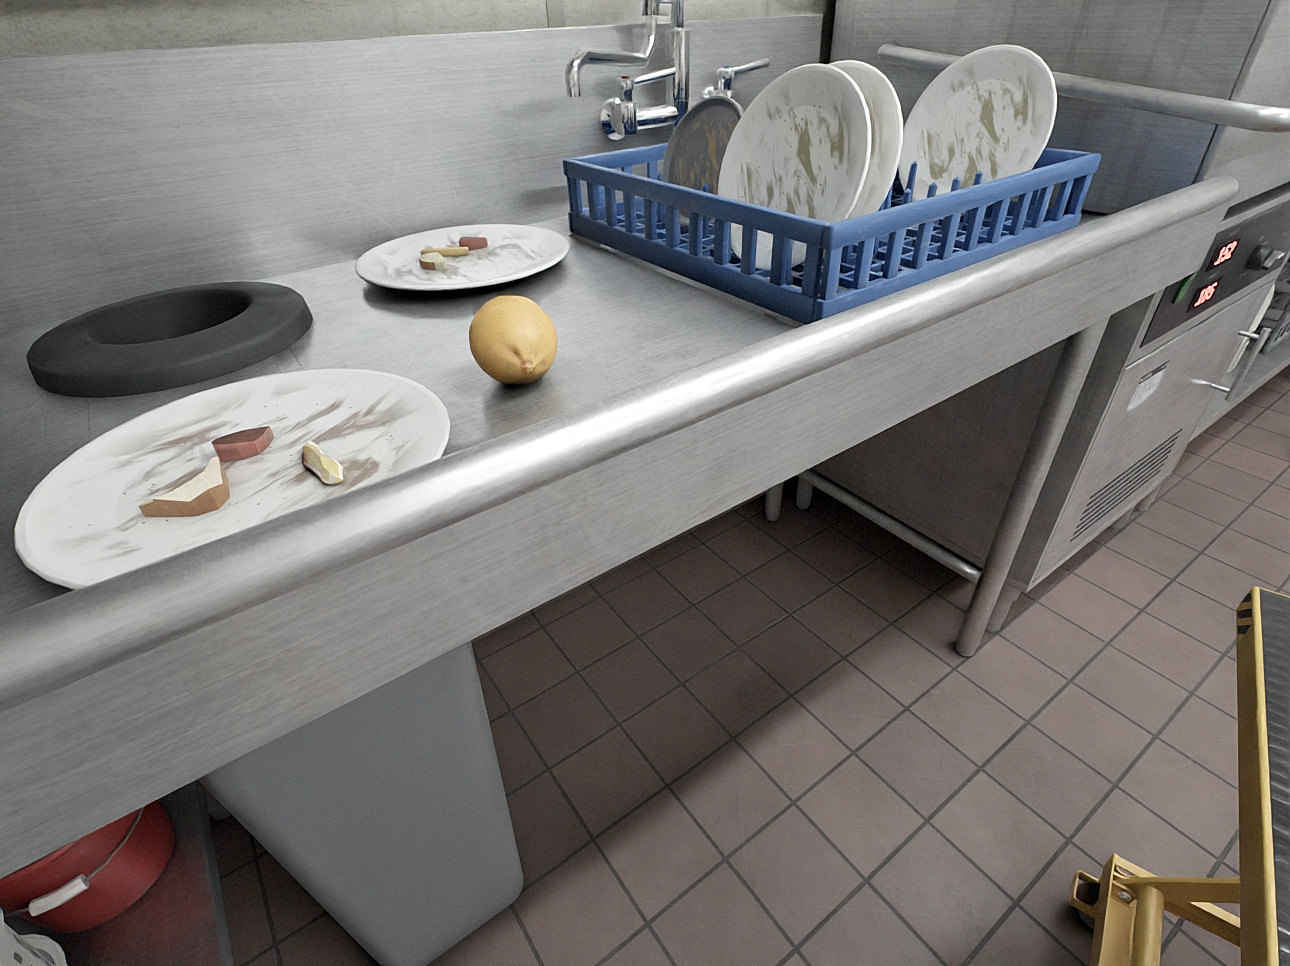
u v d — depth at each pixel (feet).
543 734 4.152
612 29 3.162
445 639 1.244
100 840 2.403
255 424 1.688
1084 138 3.055
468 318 2.331
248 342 2.050
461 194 3.106
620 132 3.296
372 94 2.713
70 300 2.455
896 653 4.571
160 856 2.704
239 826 3.741
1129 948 2.815
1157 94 2.693
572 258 2.866
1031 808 3.665
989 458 4.079
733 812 3.706
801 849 3.530
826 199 2.271
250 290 2.382
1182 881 2.732
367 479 1.465
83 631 0.867
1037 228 2.654
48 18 2.214
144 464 1.548
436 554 1.139
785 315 2.228
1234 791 3.702
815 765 3.918
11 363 2.149
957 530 4.483
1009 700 4.233
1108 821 3.592
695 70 3.519
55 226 2.338
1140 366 3.433
